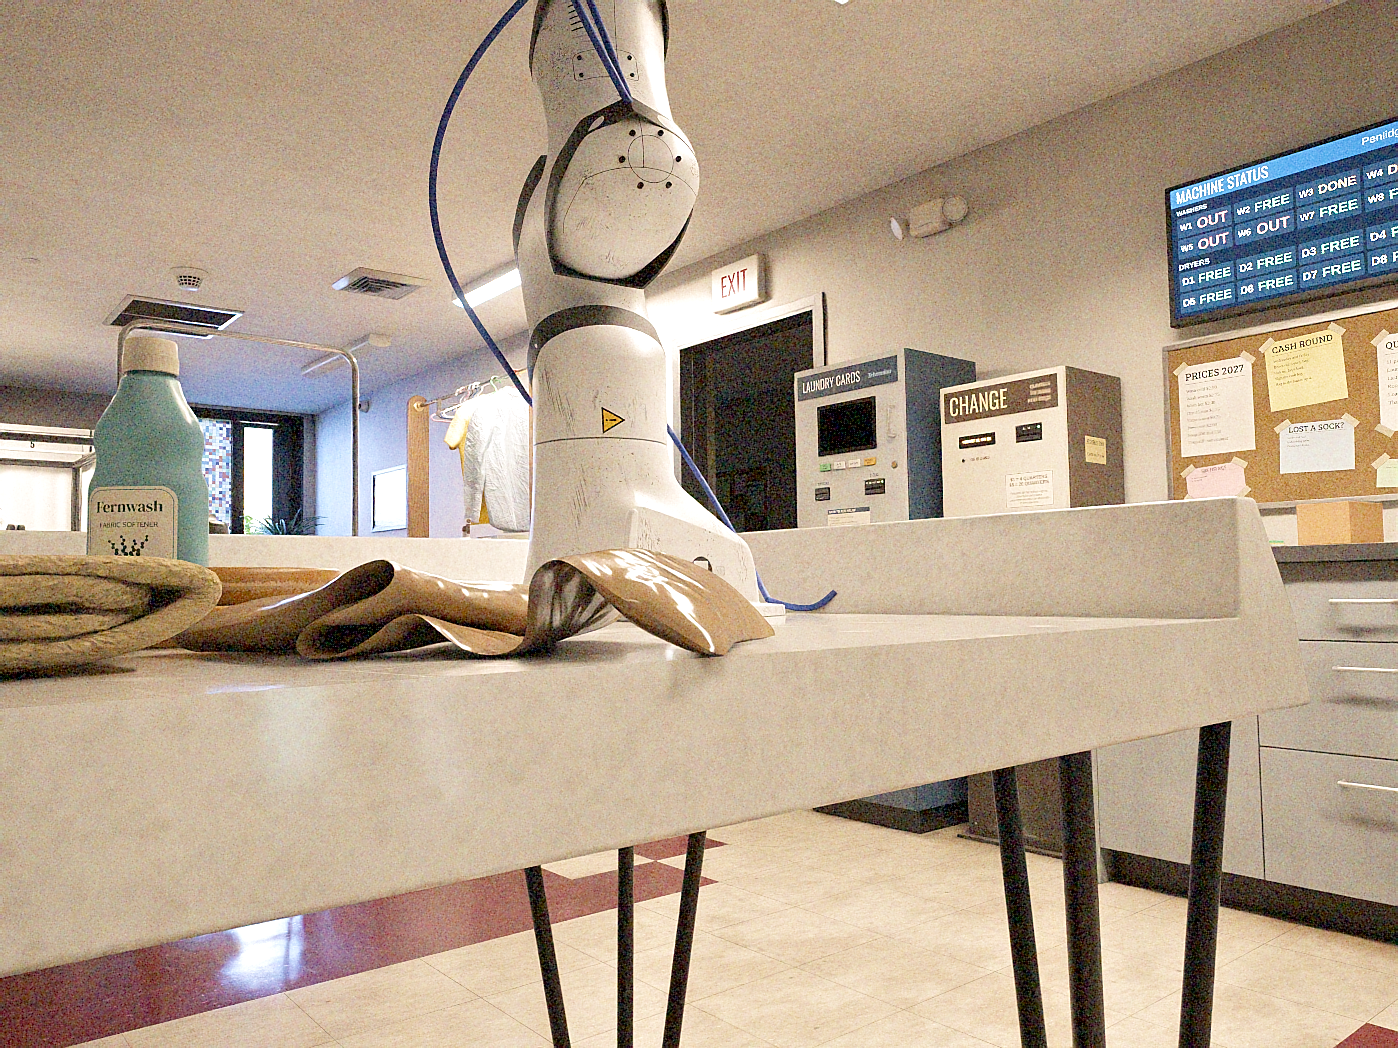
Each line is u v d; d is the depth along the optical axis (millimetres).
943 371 3659
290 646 425
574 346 803
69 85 3251
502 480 5281
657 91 821
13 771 236
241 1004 2124
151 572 333
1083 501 3169
